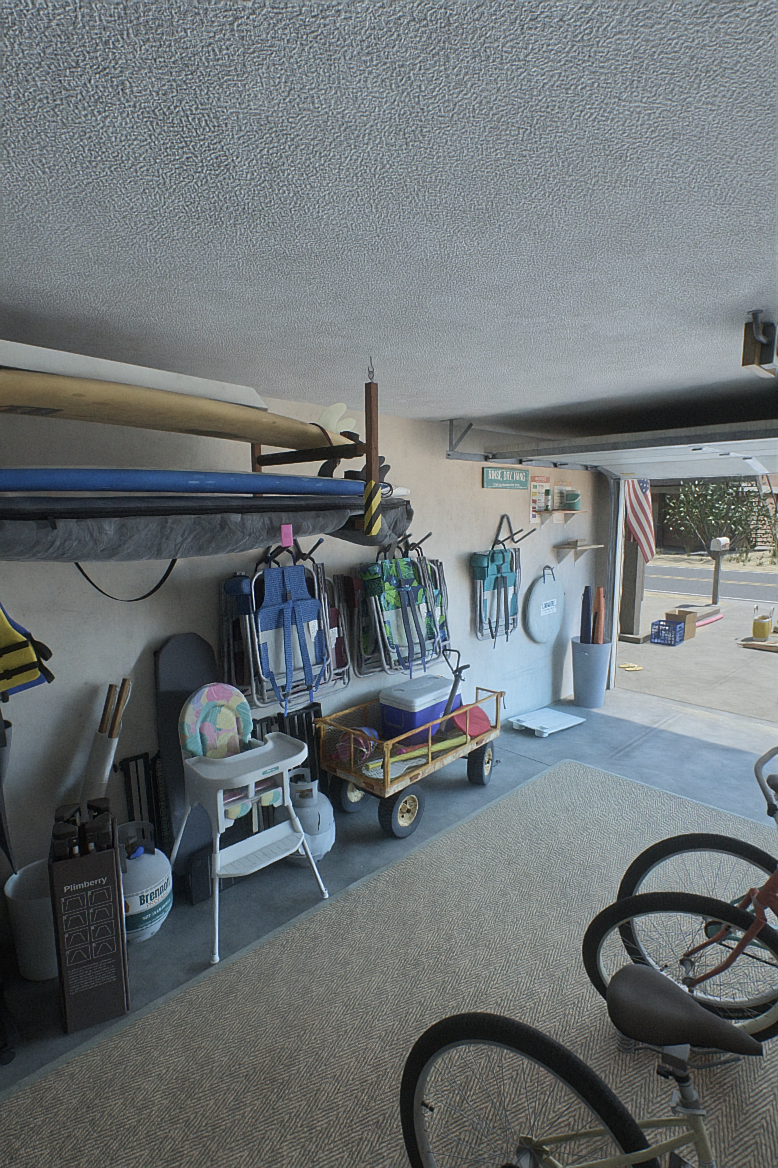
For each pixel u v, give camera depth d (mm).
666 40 738
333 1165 1651
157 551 1854
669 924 2595
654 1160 1189
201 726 2730
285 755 2633
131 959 2416
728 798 3723
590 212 1168
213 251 1337
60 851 1999
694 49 753
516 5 686
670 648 7661
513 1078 1899
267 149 958
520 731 4850
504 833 3324
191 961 2404
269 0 677
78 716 2598
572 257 1378
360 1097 1840
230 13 695
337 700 3659
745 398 3194
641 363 2401
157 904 2495
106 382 1687
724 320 1851
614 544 5749
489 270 1451
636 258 1385
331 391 2947
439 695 3739
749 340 1873
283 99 841
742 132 920
